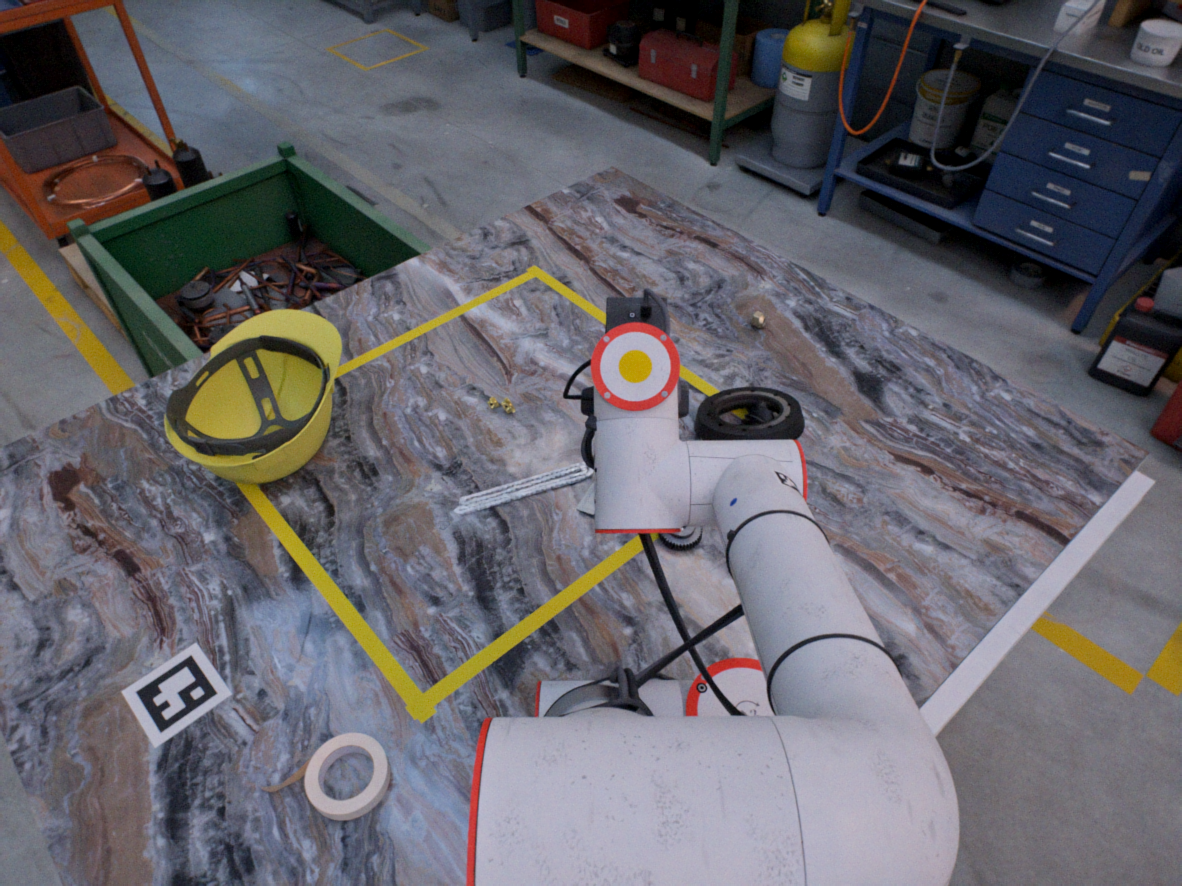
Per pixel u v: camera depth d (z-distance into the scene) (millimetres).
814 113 3330
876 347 1438
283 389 1313
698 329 1481
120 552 1162
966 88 3158
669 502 717
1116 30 2513
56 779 942
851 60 2952
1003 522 1170
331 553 1154
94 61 4666
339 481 1247
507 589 1108
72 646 1060
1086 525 1167
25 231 3441
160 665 1039
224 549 1163
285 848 886
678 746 371
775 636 505
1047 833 1736
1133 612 2097
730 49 3339
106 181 3401
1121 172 2495
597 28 4059
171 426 1090
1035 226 2771
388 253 2336
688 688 790
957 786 1806
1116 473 1229
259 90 4358
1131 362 2586
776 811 345
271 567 1140
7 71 3864
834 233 3318
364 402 1366
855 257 3200
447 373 1412
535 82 4363
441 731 973
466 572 1128
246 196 2508
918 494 1208
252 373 1278
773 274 1593
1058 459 1250
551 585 1111
